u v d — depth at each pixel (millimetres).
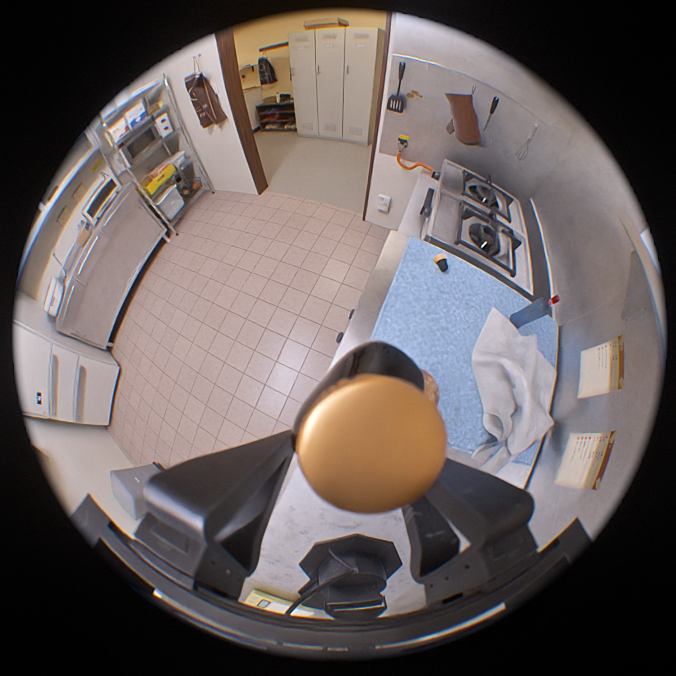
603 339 221
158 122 495
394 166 945
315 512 307
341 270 1351
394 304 426
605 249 187
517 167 547
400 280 441
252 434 1084
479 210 587
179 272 1359
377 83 991
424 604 190
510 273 528
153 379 1141
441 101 442
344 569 216
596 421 176
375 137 798
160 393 1119
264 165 1703
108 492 422
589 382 249
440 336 410
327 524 300
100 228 639
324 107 1388
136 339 1213
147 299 1302
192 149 1029
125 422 1032
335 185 1585
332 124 1603
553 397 378
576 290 361
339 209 1499
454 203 616
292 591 227
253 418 1109
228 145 1045
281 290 1311
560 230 437
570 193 309
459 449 350
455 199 624
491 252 510
